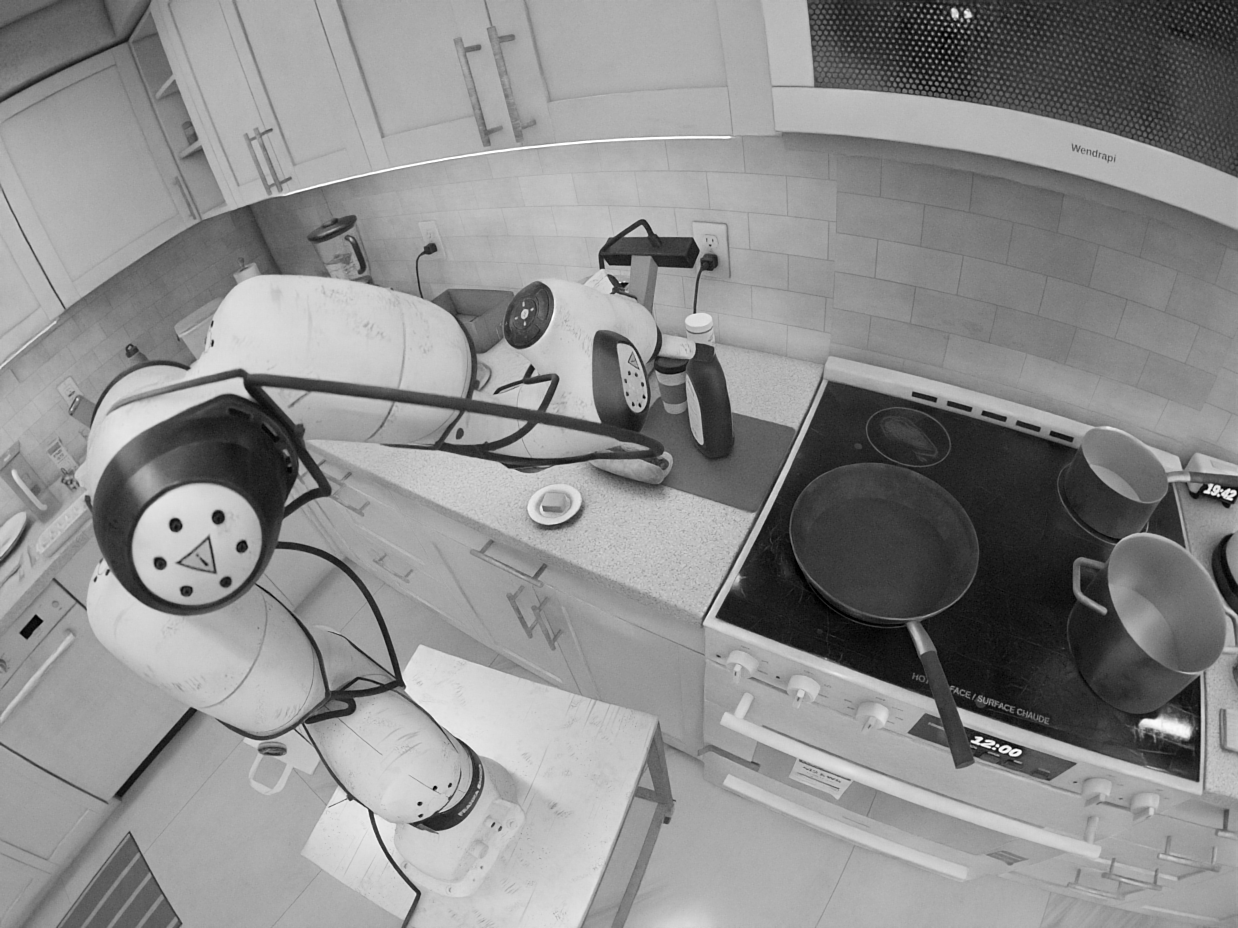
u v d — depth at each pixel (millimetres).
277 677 347
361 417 326
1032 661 501
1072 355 663
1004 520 656
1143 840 434
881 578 648
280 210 1766
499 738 783
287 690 355
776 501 793
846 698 609
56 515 1312
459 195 1264
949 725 432
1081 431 689
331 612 1998
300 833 1351
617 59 549
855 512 736
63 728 1202
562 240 1192
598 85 588
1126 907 561
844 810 872
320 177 1006
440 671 892
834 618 632
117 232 1271
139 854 1286
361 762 408
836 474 746
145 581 210
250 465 242
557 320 489
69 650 1218
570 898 586
